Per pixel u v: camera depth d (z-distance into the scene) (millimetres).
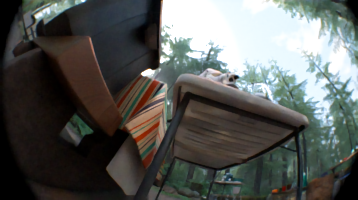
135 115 369
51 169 132
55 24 159
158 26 493
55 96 198
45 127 153
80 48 135
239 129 454
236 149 593
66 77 123
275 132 391
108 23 263
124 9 289
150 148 357
